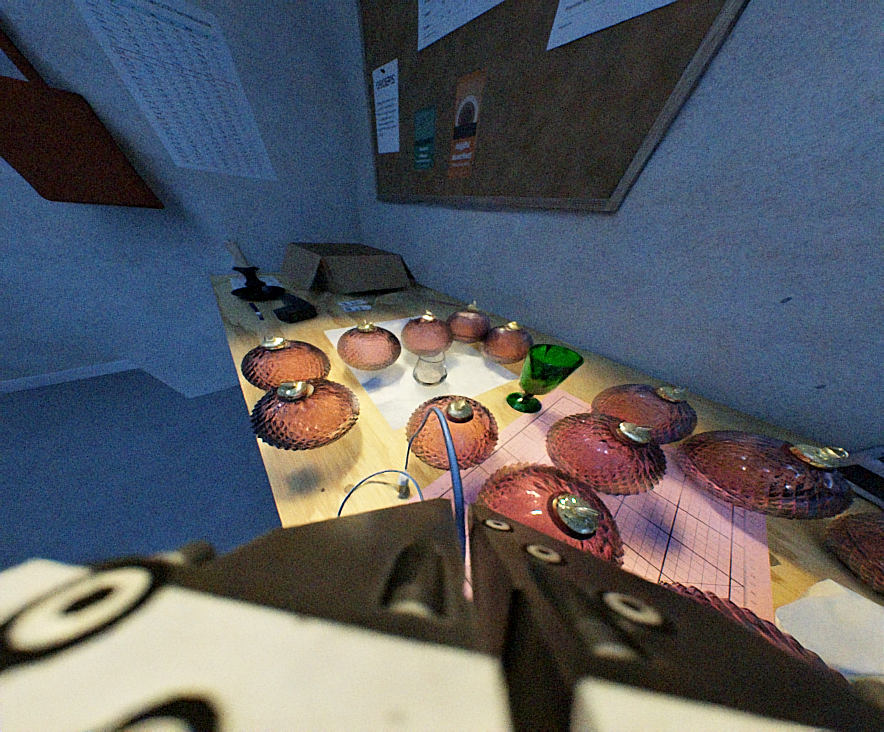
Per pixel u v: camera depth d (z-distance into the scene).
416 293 0.894
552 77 0.401
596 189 0.430
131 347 0.985
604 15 0.330
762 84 0.280
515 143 0.490
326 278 0.752
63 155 0.575
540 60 0.402
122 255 0.798
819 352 0.343
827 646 0.166
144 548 0.736
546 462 0.298
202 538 0.770
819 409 0.369
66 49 0.538
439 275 0.908
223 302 0.650
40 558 0.696
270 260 1.058
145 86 0.620
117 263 0.804
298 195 0.958
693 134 0.332
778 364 0.378
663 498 0.270
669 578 0.207
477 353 0.531
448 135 0.590
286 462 0.269
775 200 0.310
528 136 0.467
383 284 0.819
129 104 0.625
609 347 0.563
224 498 0.877
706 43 0.283
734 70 0.288
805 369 0.360
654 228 0.407
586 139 0.407
